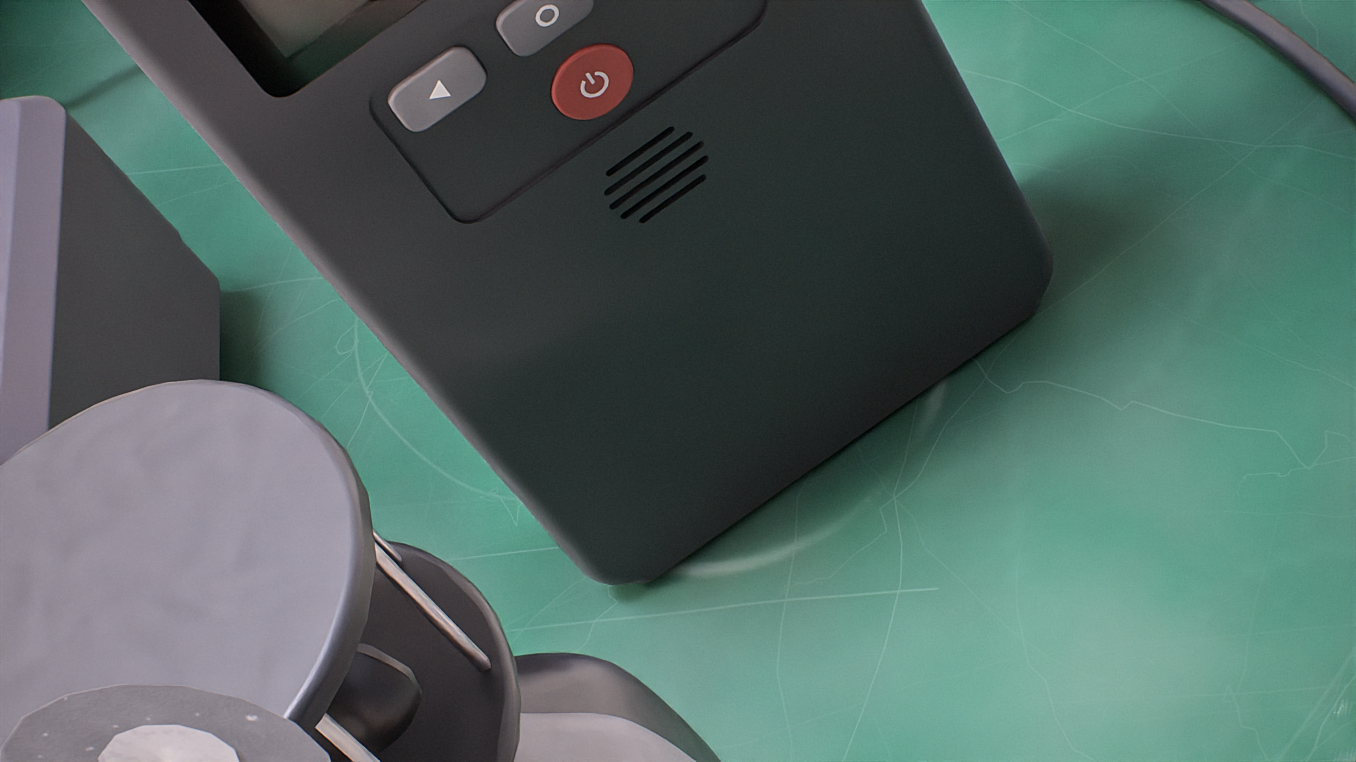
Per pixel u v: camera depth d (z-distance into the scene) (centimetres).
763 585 39.0
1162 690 35.3
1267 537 35.9
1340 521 35.6
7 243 40.9
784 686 37.8
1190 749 34.6
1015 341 39.6
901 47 35.1
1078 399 38.5
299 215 32.6
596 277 35.4
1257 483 36.5
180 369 43.9
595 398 36.8
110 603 22.1
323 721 21.1
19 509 23.2
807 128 35.3
